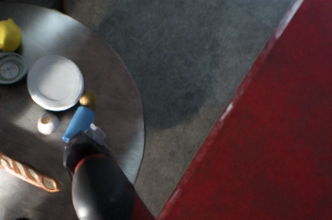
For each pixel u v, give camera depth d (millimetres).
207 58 1969
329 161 2023
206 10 1988
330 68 2065
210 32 1982
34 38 842
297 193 1982
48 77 787
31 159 820
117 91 862
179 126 1917
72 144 524
